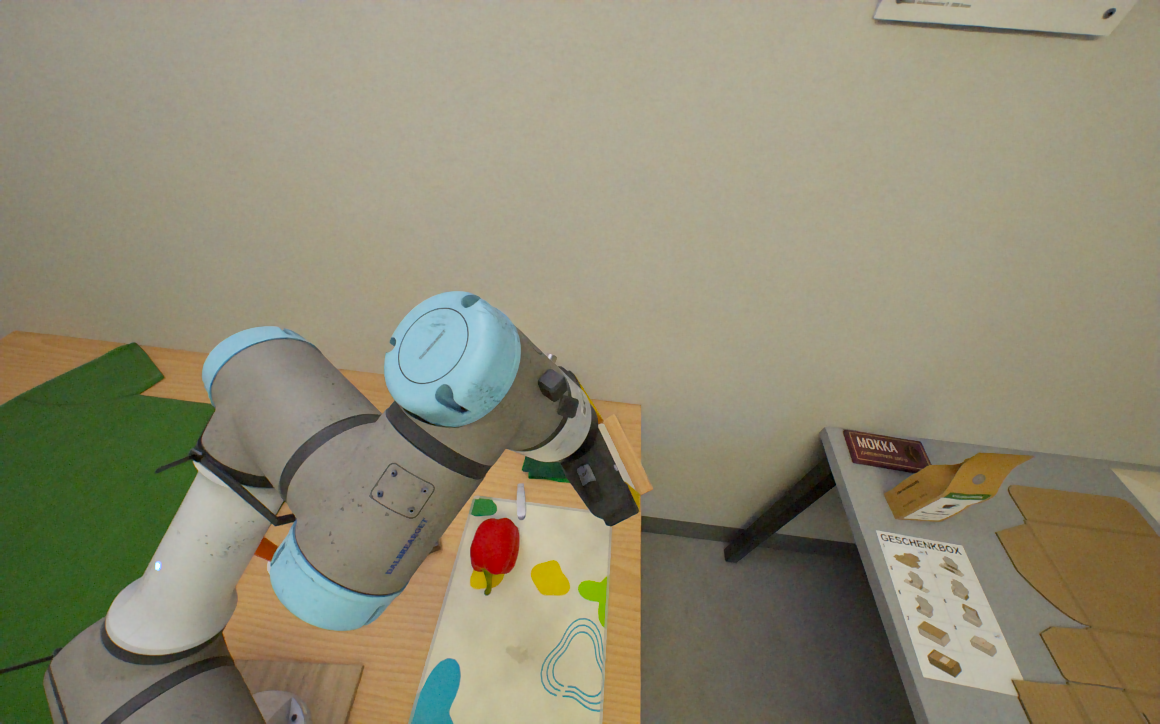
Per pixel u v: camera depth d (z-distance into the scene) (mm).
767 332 687
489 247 622
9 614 584
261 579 631
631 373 810
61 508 684
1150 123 414
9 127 564
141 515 682
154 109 522
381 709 536
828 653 1254
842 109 436
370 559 178
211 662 260
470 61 442
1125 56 379
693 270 611
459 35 426
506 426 198
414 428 184
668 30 403
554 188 539
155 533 664
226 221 643
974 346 658
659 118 462
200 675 249
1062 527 738
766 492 1132
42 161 599
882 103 427
